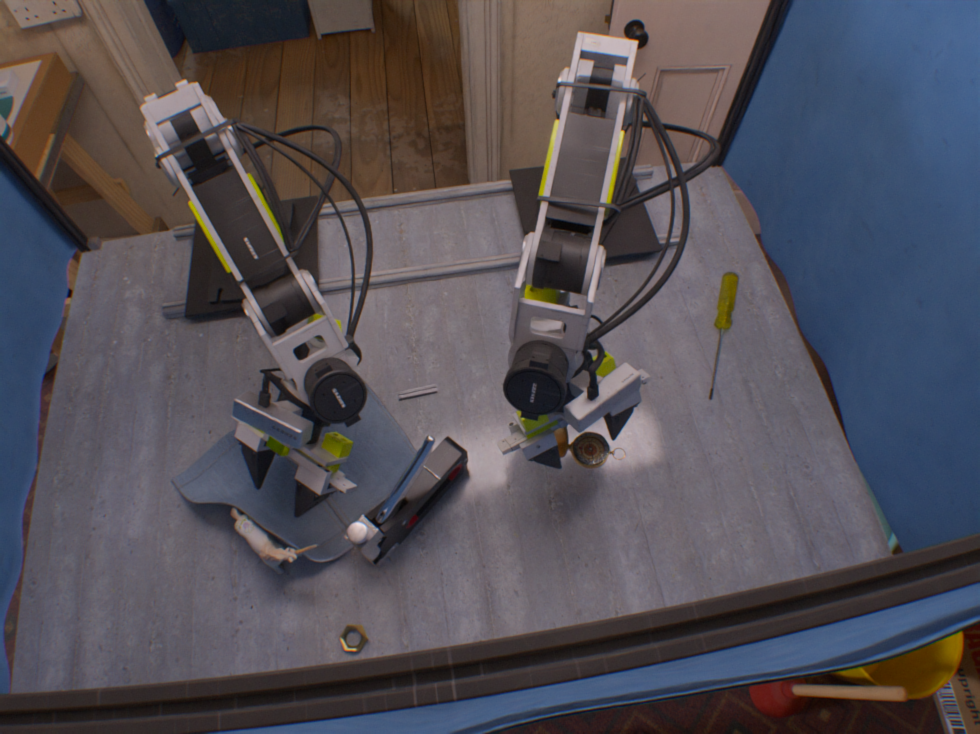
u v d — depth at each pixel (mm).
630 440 870
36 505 825
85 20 1213
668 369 924
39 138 1141
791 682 1279
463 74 1746
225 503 755
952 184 616
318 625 753
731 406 894
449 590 774
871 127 732
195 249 1013
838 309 858
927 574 231
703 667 400
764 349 939
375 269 1019
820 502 821
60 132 1208
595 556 793
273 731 313
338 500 828
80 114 1421
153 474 849
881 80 694
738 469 847
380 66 2489
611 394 614
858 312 821
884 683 1279
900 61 658
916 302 699
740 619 225
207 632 747
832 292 859
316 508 823
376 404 897
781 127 943
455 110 2345
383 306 984
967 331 619
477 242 1045
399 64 2493
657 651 217
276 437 639
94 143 1507
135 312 984
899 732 1312
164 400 906
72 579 776
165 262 1034
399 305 984
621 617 223
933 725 1314
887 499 798
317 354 647
